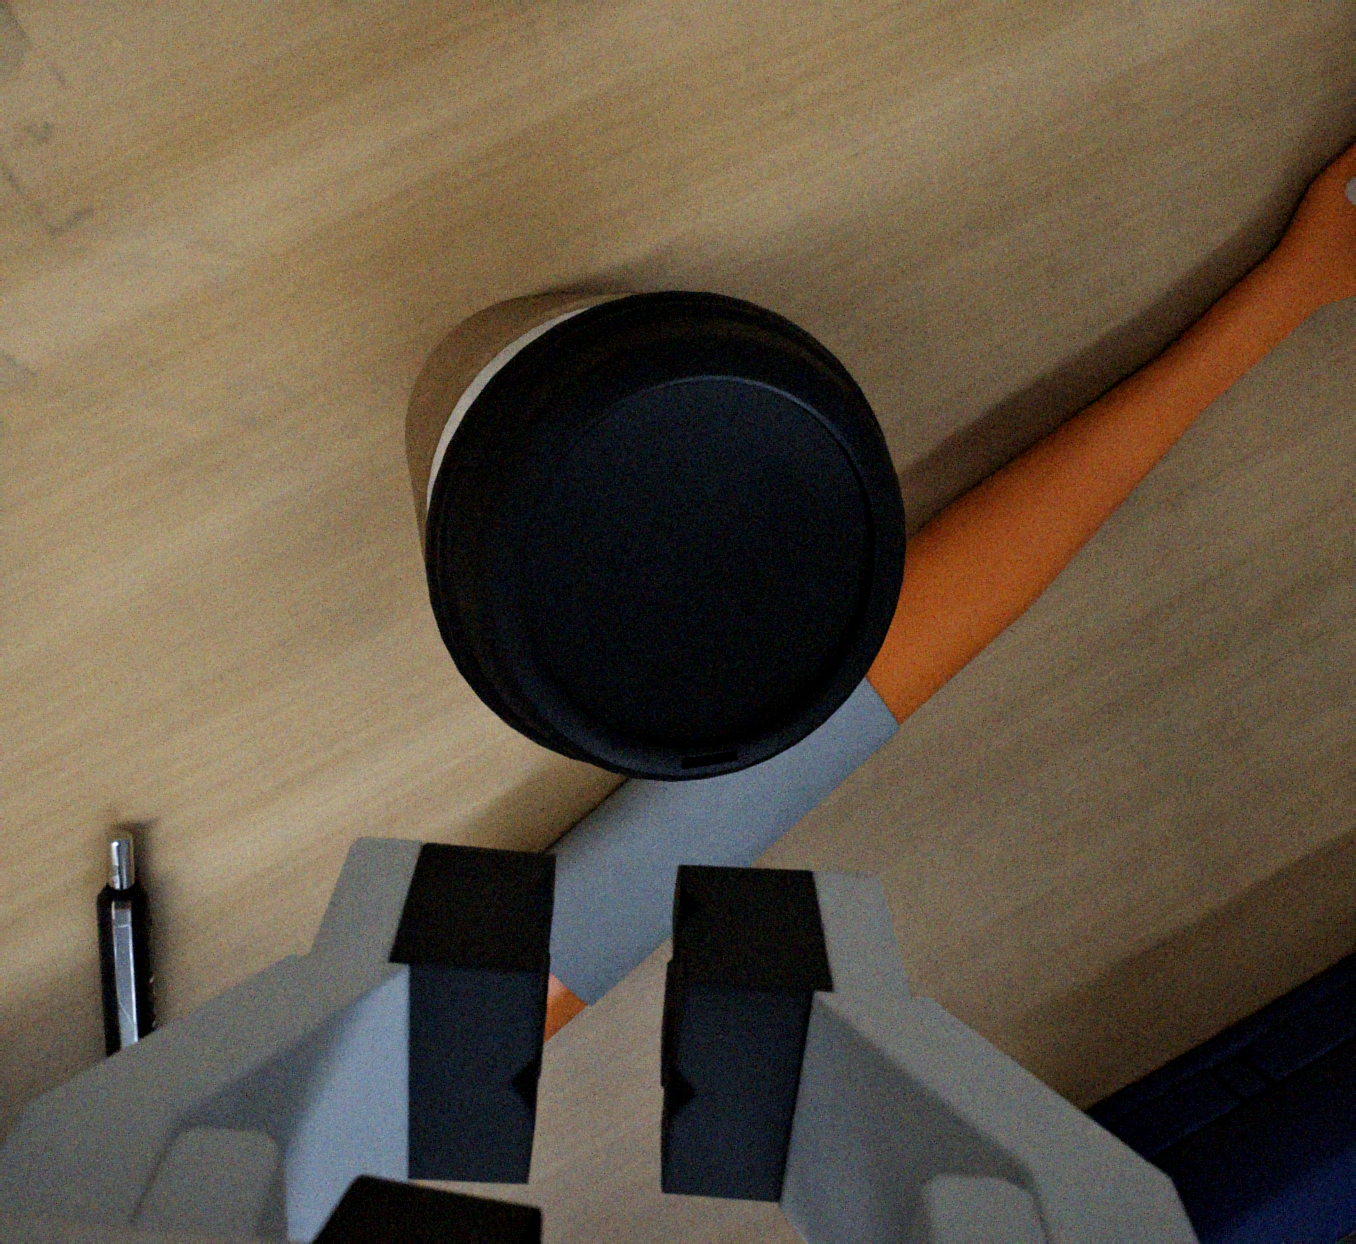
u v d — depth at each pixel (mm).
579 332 174
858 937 93
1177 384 306
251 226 248
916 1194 80
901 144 283
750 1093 90
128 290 244
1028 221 297
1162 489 331
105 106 233
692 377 171
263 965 293
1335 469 347
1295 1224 348
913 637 298
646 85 262
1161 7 292
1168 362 308
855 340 293
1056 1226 68
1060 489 301
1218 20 297
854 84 275
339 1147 84
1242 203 313
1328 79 311
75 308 242
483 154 257
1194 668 351
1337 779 381
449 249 260
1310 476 344
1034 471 301
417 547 276
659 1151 344
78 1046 285
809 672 189
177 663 268
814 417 178
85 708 264
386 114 249
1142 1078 393
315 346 258
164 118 237
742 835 298
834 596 188
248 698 274
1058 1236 67
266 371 256
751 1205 359
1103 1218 69
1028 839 351
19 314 239
